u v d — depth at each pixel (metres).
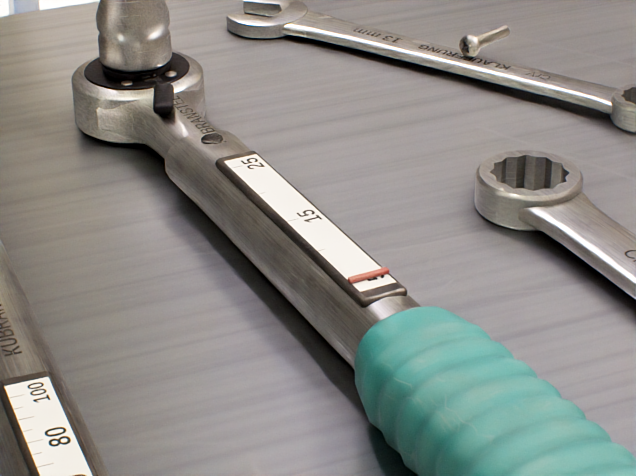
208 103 0.540
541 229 0.454
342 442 0.378
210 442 0.378
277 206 0.429
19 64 0.569
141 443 0.378
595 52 0.573
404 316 0.377
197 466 0.371
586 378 0.399
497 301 0.430
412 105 0.537
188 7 0.614
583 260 0.448
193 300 0.433
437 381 0.353
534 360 0.406
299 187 0.487
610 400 0.391
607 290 0.435
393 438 0.363
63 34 0.593
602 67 0.562
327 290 0.399
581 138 0.514
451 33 0.589
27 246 0.459
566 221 0.450
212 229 0.466
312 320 0.405
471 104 0.537
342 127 0.523
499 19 0.600
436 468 0.344
